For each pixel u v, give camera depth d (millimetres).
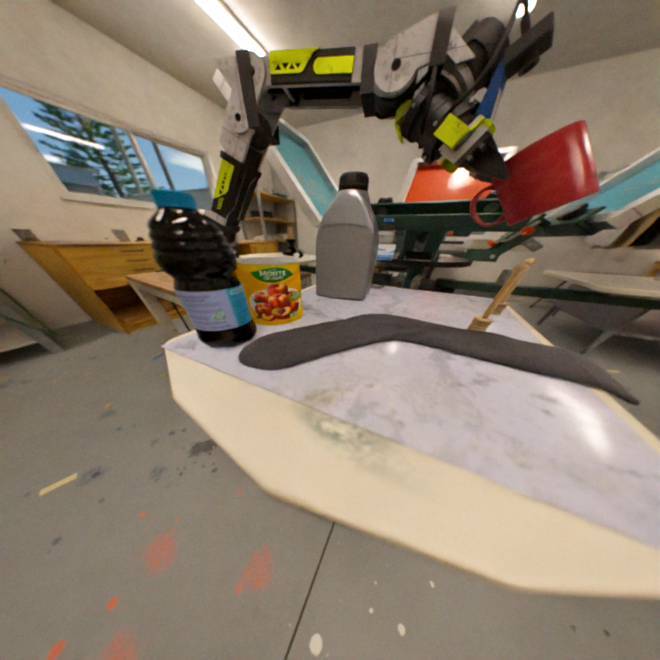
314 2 1186
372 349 198
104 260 1334
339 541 536
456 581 478
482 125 206
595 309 1447
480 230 419
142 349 1393
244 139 327
